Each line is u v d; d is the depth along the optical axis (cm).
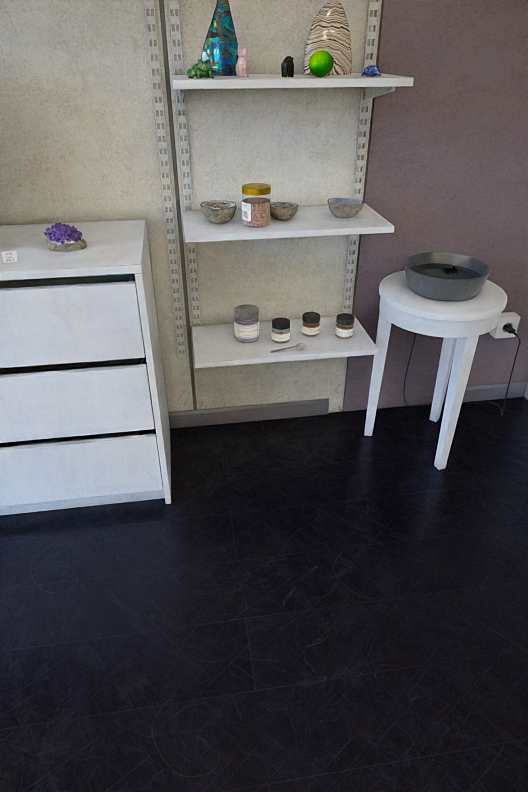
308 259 178.0
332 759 110.1
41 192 155.1
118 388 146.2
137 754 110.9
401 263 183.7
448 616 137.5
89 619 137.0
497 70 155.8
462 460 188.9
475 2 145.9
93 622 136.3
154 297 174.2
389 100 155.8
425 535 160.2
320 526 163.2
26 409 145.4
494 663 127.1
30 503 166.5
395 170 166.7
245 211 145.5
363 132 159.4
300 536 159.9
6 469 155.0
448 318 152.6
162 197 160.8
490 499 172.7
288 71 133.0
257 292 181.6
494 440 198.4
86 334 136.4
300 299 185.3
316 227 147.2
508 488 177.0
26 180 152.9
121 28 137.4
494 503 171.2
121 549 156.0
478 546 156.6
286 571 149.3
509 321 197.9
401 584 145.7
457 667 126.3
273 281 180.3
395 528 162.5
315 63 127.2
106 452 157.0
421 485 178.3
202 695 121.0
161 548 156.2
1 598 142.3
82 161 152.4
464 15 147.1
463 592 143.5
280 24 142.0
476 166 169.8
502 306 157.1
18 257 133.1
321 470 184.7
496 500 172.3
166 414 187.4
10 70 138.6
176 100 146.7
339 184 166.4
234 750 111.5
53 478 159.2
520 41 152.6
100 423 151.3
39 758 110.4
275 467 186.0
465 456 190.7
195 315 182.7
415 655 128.8
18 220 158.3
